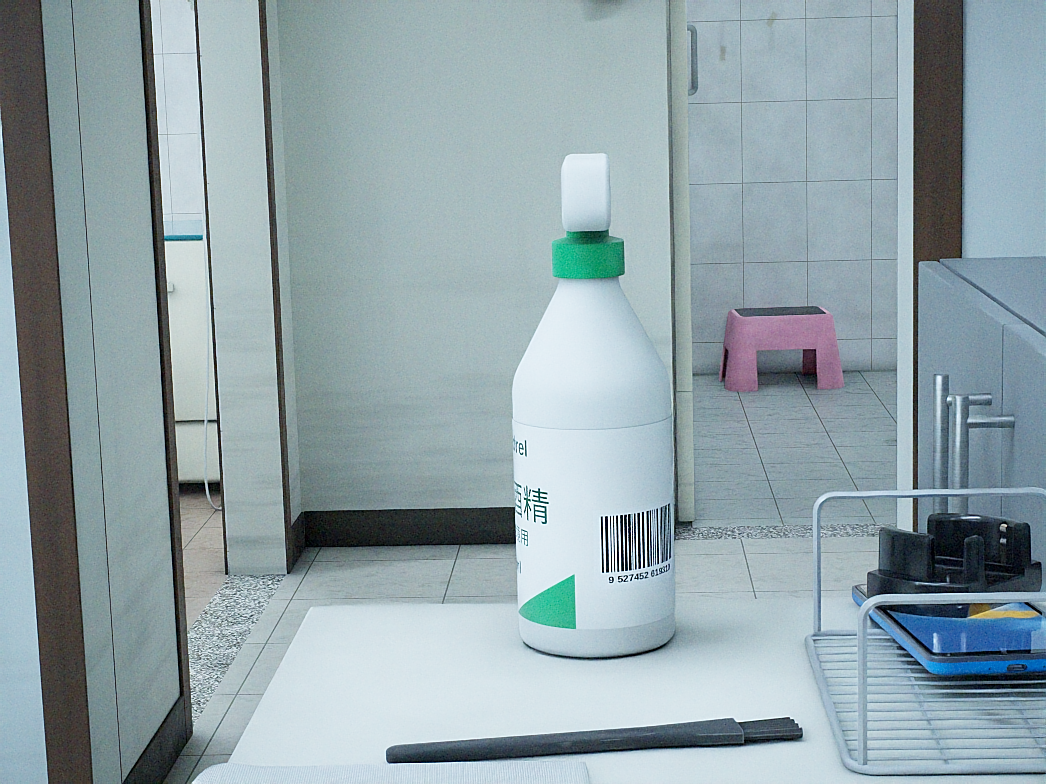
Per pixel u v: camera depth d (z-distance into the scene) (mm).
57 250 2226
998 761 829
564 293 976
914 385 2209
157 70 6576
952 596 805
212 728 3339
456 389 4453
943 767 814
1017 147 2169
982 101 2162
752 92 6510
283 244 4350
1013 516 1524
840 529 4541
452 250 4403
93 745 2331
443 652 999
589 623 975
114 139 2908
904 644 950
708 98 6519
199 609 4048
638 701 917
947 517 1042
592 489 964
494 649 1001
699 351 6655
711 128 6534
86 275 2345
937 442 1610
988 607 989
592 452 961
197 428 5034
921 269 1963
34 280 2229
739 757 842
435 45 4332
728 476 5116
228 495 4276
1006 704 898
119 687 2869
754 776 820
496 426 4463
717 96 6517
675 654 984
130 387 2971
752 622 1034
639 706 910
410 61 4339
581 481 964
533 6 4310
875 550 4350
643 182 4362
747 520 4650
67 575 2283
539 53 4325
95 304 2783
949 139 2163
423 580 4216
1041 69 2154
